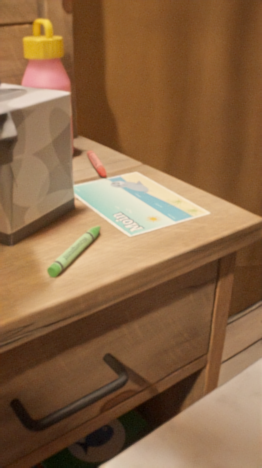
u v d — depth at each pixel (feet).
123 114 2.963
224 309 1.836
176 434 0.893
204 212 1.665
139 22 2.749
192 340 1.783
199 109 3.419
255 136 3.959
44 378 1.372
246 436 0.888
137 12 2.714
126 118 2.988
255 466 0.829
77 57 2.656
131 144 3.094
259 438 0.884
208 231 1.541
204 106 3.433
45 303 1.188
